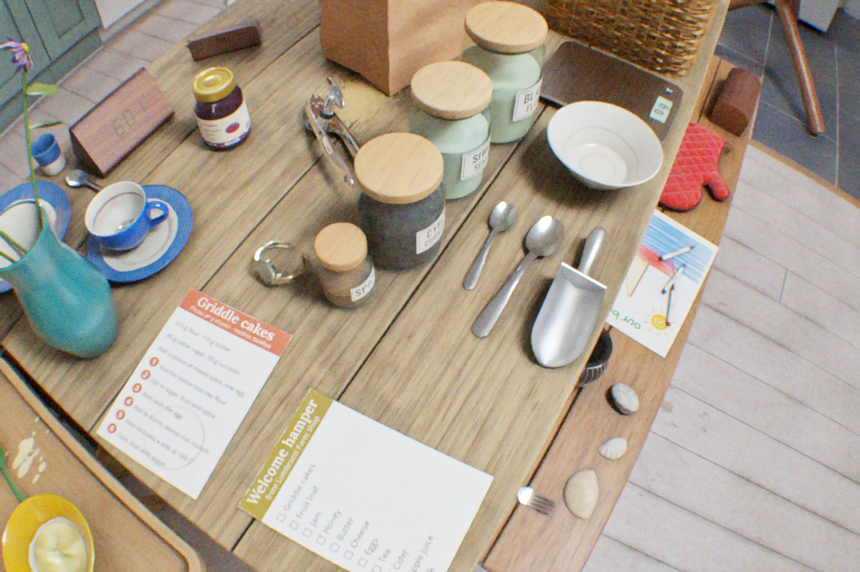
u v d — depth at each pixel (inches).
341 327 25.79
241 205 29.36
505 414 23.78
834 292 61.76
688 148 47.11
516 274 26.60
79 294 21.48
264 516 21.35
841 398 54.38
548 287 26.94
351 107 33.15
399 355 25.13
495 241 28.25
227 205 29.37
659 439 52.92
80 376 24.22
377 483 22.22
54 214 28.58
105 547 20.45
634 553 47.26
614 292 26.83
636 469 51.44
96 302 22.44
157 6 93.16
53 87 17.13
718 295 61.39
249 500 21.66
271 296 26.57
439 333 25.69
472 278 26.97
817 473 50.09
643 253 42.45
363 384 24.43
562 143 29.69
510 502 21.88
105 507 21.36
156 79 35.29
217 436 23.01
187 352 24.99
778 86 83.14
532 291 26.82
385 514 21.57
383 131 32.11
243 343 25.27
